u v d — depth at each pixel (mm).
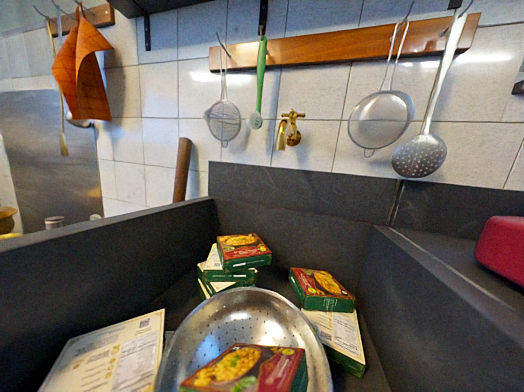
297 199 510
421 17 373
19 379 209
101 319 291
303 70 462
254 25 480
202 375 194
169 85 601
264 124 521
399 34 375
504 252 210
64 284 237
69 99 594
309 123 481
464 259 283
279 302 333
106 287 291
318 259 503
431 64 381
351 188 458
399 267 301
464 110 378
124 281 321
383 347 311
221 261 393
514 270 197
